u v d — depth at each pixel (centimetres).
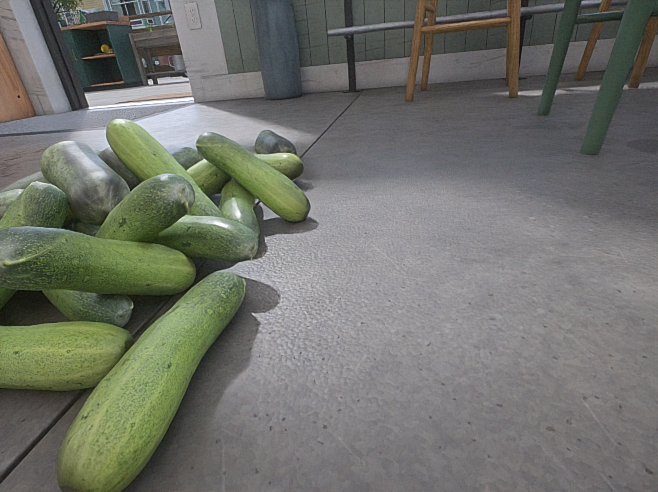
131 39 521.3
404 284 31.5
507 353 23.6
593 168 52.8
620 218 38.5
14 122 202.0
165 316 23.7
